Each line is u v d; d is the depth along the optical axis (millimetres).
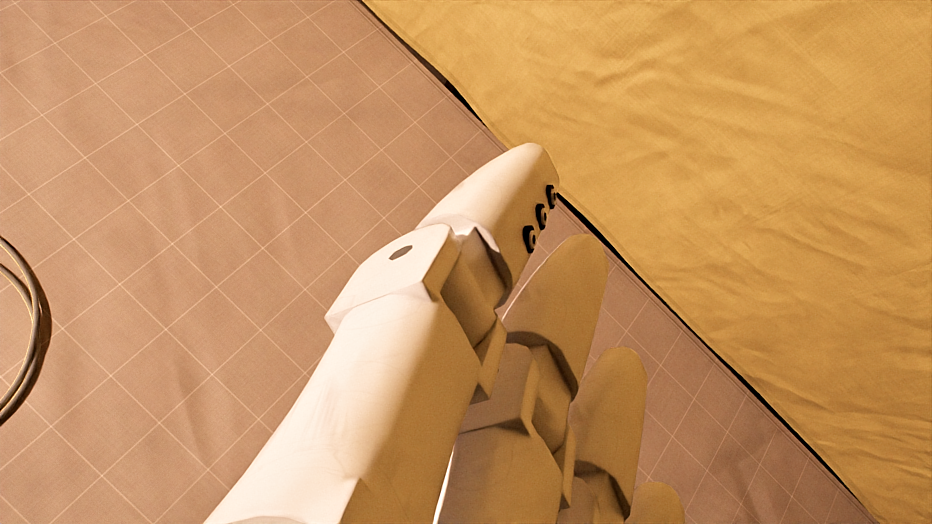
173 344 398
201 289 416
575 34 419
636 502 99
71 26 441
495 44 479
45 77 423
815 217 397
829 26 318
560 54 438
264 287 431
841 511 549
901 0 289
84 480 357
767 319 486
